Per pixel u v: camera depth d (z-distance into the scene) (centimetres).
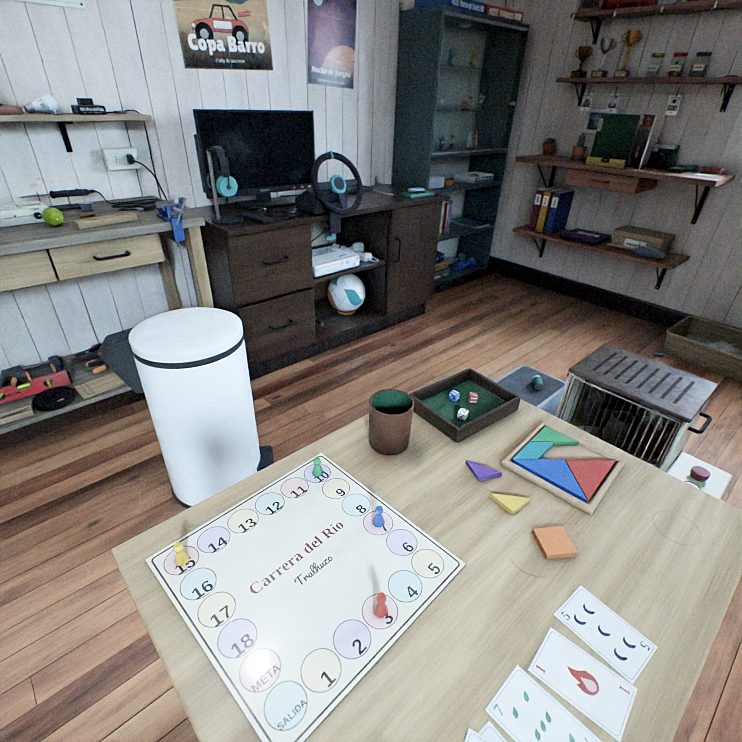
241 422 136.2
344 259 221.5
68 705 98.7
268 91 207.2
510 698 42.9
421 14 225.2
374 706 42.1
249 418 140.5
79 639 110.5
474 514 61.9
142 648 109.2
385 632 47.6
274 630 47.4
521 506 62.7
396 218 228.5
